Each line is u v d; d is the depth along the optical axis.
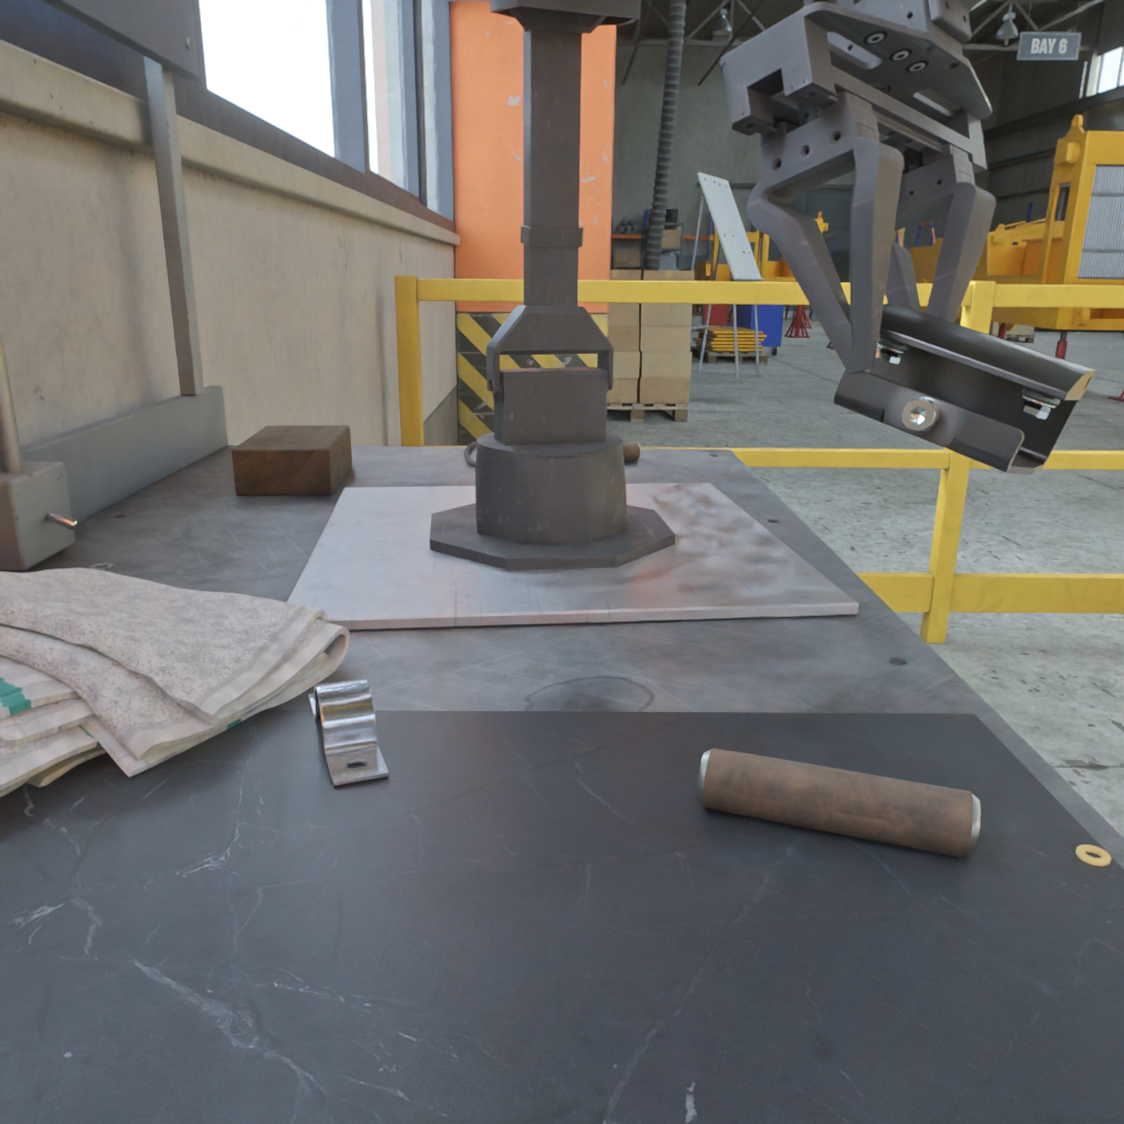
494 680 0.537
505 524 0.750
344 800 0.407
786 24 0.311
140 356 1.119
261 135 1.530
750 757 0.394
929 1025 0.287
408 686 0.528
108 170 1.035
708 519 0.860
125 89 1.044
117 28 0.878
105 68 0.997
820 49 0.313
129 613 0.503
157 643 0.466
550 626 0.620
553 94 0.696
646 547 0.744
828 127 0.328
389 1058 0.273
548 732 0.469
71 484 0.848
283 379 1.713
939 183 0.390
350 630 0.608
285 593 0.679
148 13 0.945
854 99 0.326
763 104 0.331
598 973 0.307
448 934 0.325
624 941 0.322
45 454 0.804
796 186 0.348
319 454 0.965
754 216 0.354
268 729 0.469
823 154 0.330
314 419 1.938
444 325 4.246
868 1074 0.269
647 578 0.690
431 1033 0.282
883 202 0.327
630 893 0.347
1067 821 0.396
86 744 0.420
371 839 0.379
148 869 0.358
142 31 0.931
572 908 0.339
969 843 0.358
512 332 0.733
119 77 1.030
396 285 2.608
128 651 0.447
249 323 1.519
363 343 2.434
